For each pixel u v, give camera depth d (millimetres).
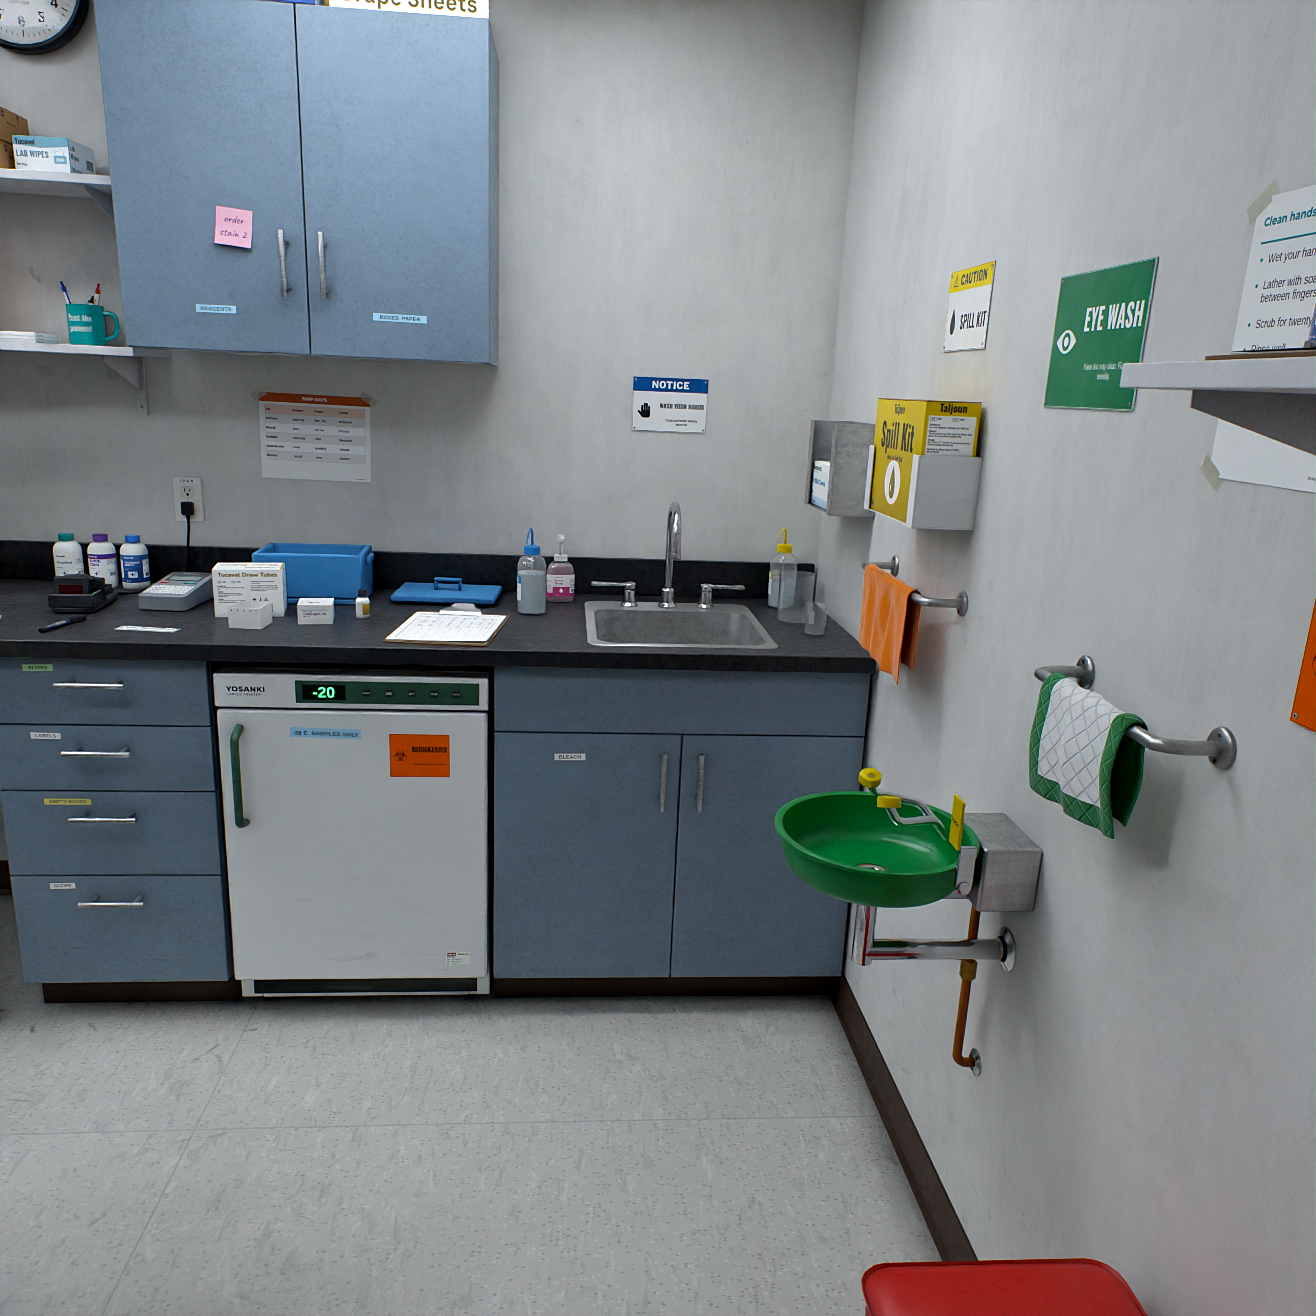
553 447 2761
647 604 2734
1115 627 1328
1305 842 987
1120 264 1332
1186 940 1168
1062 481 1477
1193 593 1167
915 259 2123
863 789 2409
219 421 2680
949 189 1943
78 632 2216
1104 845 1345
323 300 2327
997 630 1686
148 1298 1705
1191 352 1181
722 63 2553
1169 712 1208
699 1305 1731
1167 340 1228
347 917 2379
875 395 2377
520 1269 1785
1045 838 1507
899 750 2159
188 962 2382
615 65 2536
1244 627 1079
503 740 2301
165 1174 1963
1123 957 1296
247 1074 2247
